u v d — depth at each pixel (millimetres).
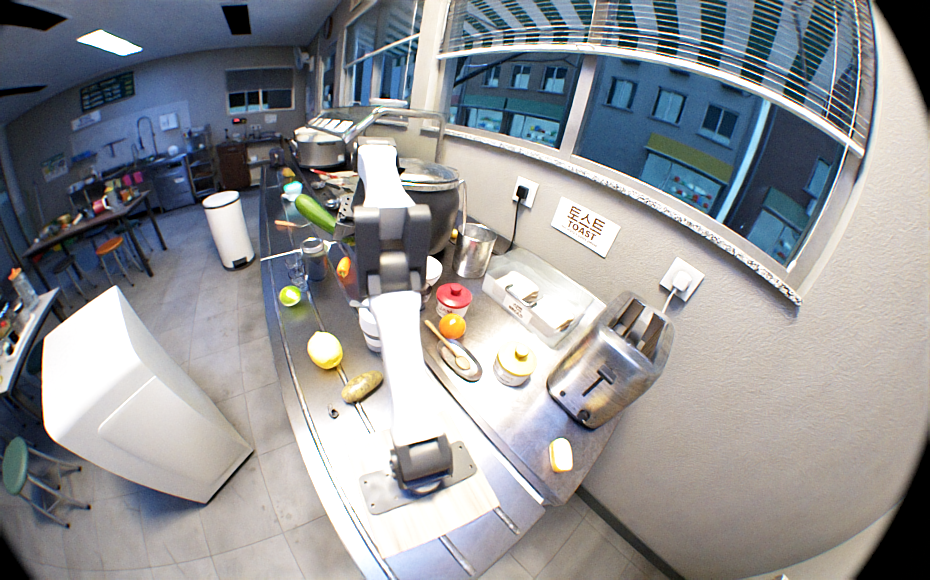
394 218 296
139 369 342
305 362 500
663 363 312
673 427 510
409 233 282
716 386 401
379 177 312
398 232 318
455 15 794
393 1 1022
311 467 325
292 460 871
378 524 261
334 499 291
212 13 1121
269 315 585
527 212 826
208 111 2632
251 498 661
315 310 632
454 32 854
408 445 269
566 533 720
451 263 838
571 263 739
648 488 573
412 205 284
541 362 541
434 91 1057
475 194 1005
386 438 386
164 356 633
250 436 893
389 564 221
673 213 438
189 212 2715
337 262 834
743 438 312
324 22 2055
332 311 645
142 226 2205
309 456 340
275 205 1183
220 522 513
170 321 1252
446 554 244
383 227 303
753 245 320
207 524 476
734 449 329
